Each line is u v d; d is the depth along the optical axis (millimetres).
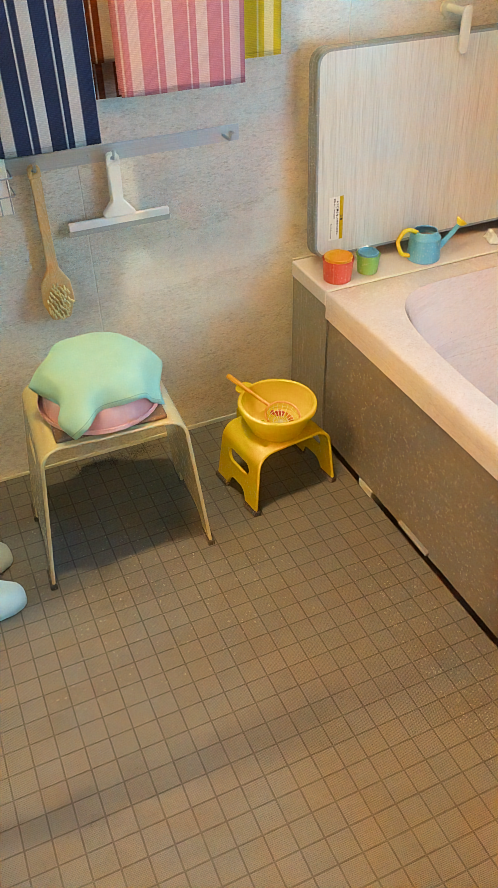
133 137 1682
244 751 1453
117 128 1657
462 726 1488
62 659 1618
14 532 1910
